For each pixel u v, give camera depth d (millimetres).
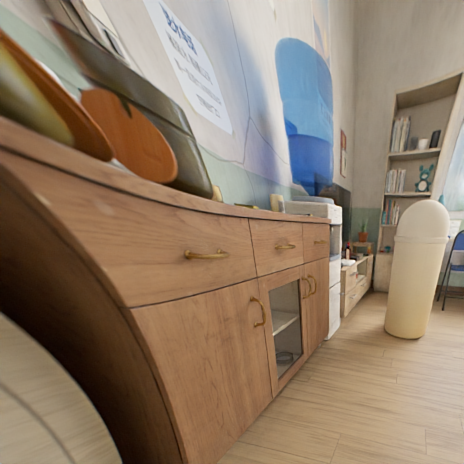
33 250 486
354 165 3085
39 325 561
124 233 499
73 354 587
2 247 494
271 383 1060
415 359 1693
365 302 2926
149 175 577
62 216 454
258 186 1403
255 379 935
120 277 495
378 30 2763
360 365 1583
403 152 2729
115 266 489
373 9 2750
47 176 452
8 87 449
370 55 2804
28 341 499
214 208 639
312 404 1222
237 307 776
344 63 2503
